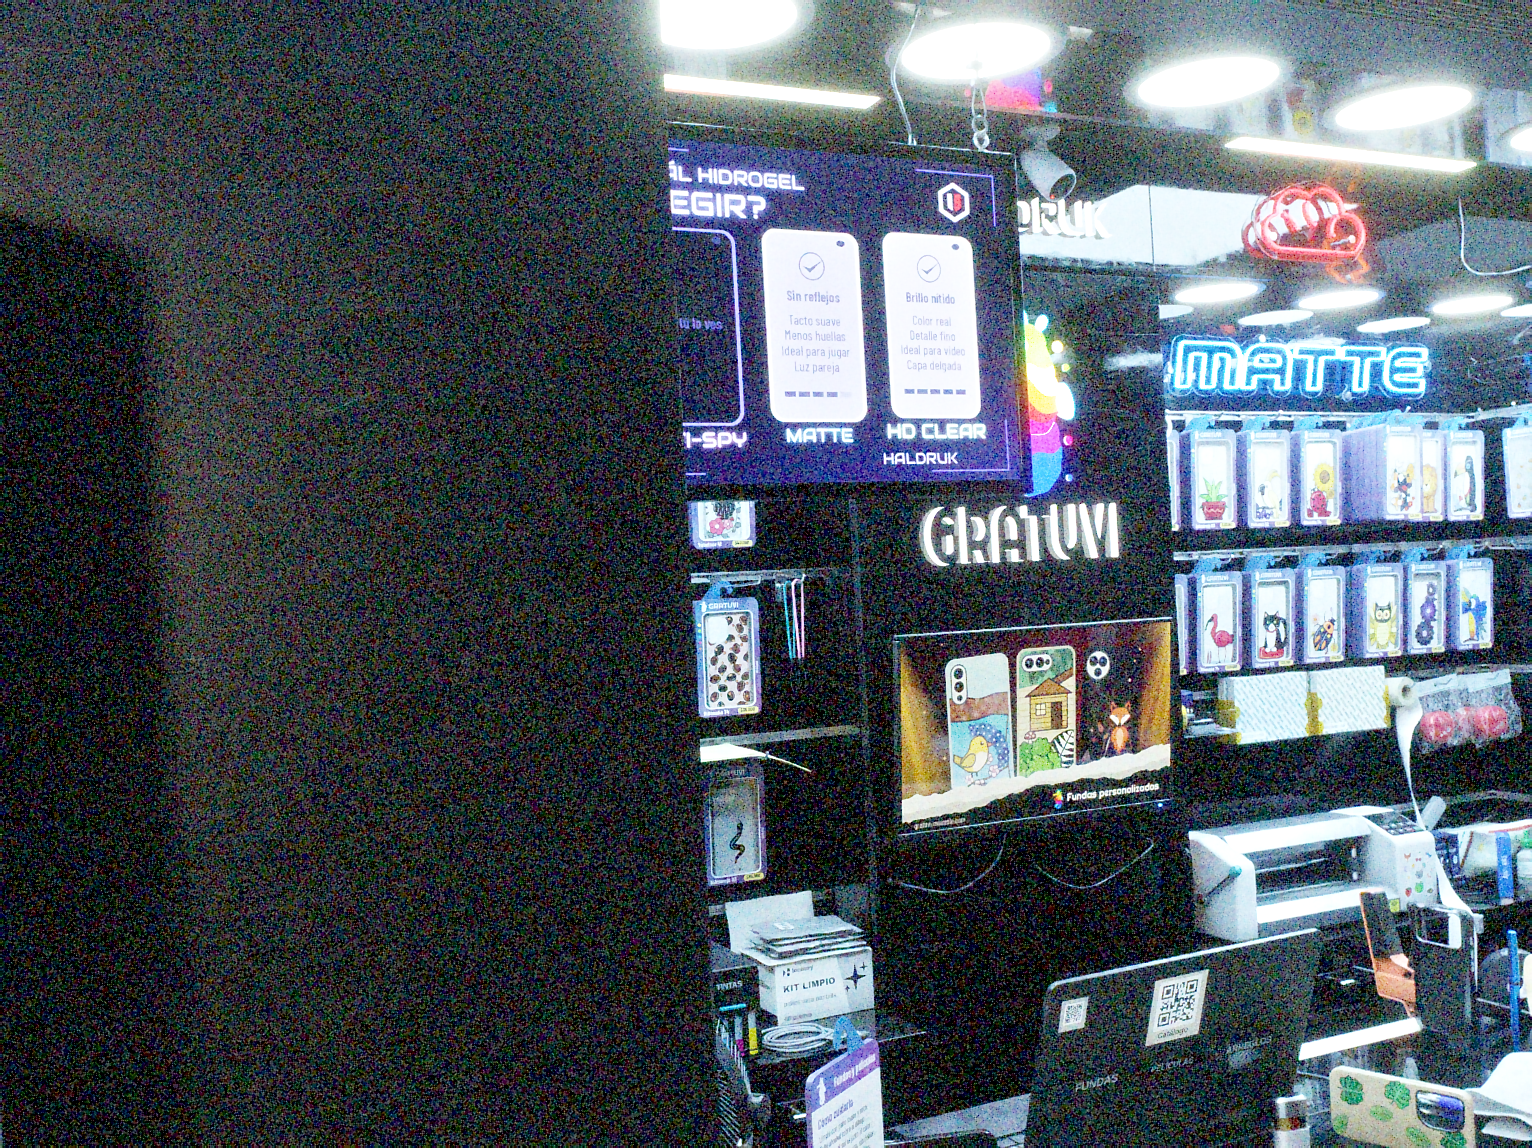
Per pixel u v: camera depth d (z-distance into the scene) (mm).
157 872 773
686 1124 892
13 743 746
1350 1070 1421
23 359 754
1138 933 2604
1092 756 2479
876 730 2397
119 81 777
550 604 866
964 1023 2449
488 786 848
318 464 814
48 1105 747
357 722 818
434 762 835
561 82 879
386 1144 817
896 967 2399
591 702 875
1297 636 3014
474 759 845
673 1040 890
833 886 2536
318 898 806
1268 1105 1401
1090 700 2471
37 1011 747
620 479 887
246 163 802
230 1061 785
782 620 2563
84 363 766
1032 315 2551
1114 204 2634
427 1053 828
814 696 2572
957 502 2475
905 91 1635
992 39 1485
